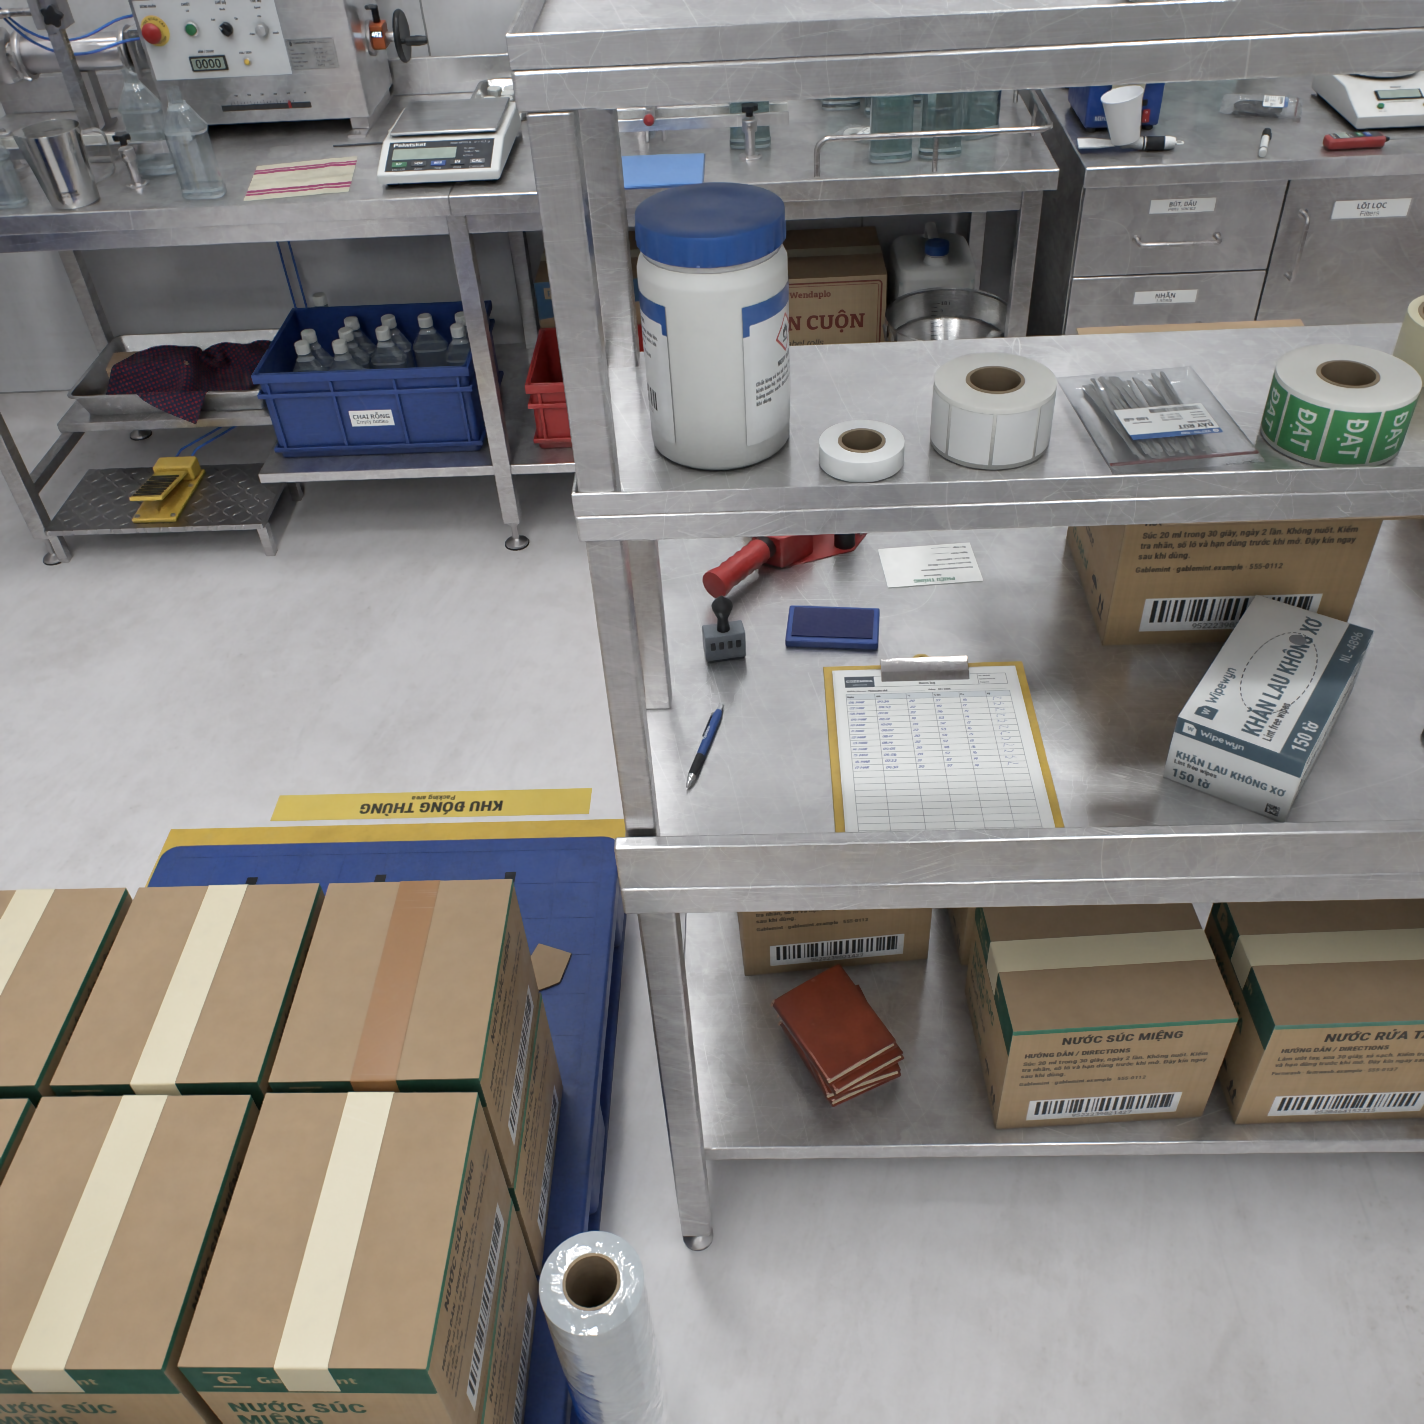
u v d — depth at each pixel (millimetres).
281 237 2643
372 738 2645
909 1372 1672
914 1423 1626
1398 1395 1623
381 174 2569
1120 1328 1700
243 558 3164
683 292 935
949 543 1674
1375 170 2486
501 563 3094
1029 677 1468
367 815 2479
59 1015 1426
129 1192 1262
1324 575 1433
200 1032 1400
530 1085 1602
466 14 3005
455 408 2975
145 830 2478
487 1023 1391
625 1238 1825
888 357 1167
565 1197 1715
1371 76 2628
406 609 2973
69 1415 1212
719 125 2617
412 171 2568
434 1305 1165
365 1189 1252
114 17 3020
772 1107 1745
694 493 979
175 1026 1407
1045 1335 1698
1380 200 2552
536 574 3053
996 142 2623
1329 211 2569
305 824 2469
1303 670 1325
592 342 901
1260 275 2658
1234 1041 1678
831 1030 1747
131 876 2390
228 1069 1363
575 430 948
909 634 1537
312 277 3434
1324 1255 1759
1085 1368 1665
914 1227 1816
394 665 2821
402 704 2721
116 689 2805
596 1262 1305
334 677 2800
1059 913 1685
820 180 2514
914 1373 1671
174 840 2454
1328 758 1348
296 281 3442
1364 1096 1649
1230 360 1131
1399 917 1654
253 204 2563
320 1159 1279
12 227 2599
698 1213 1735
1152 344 1161
